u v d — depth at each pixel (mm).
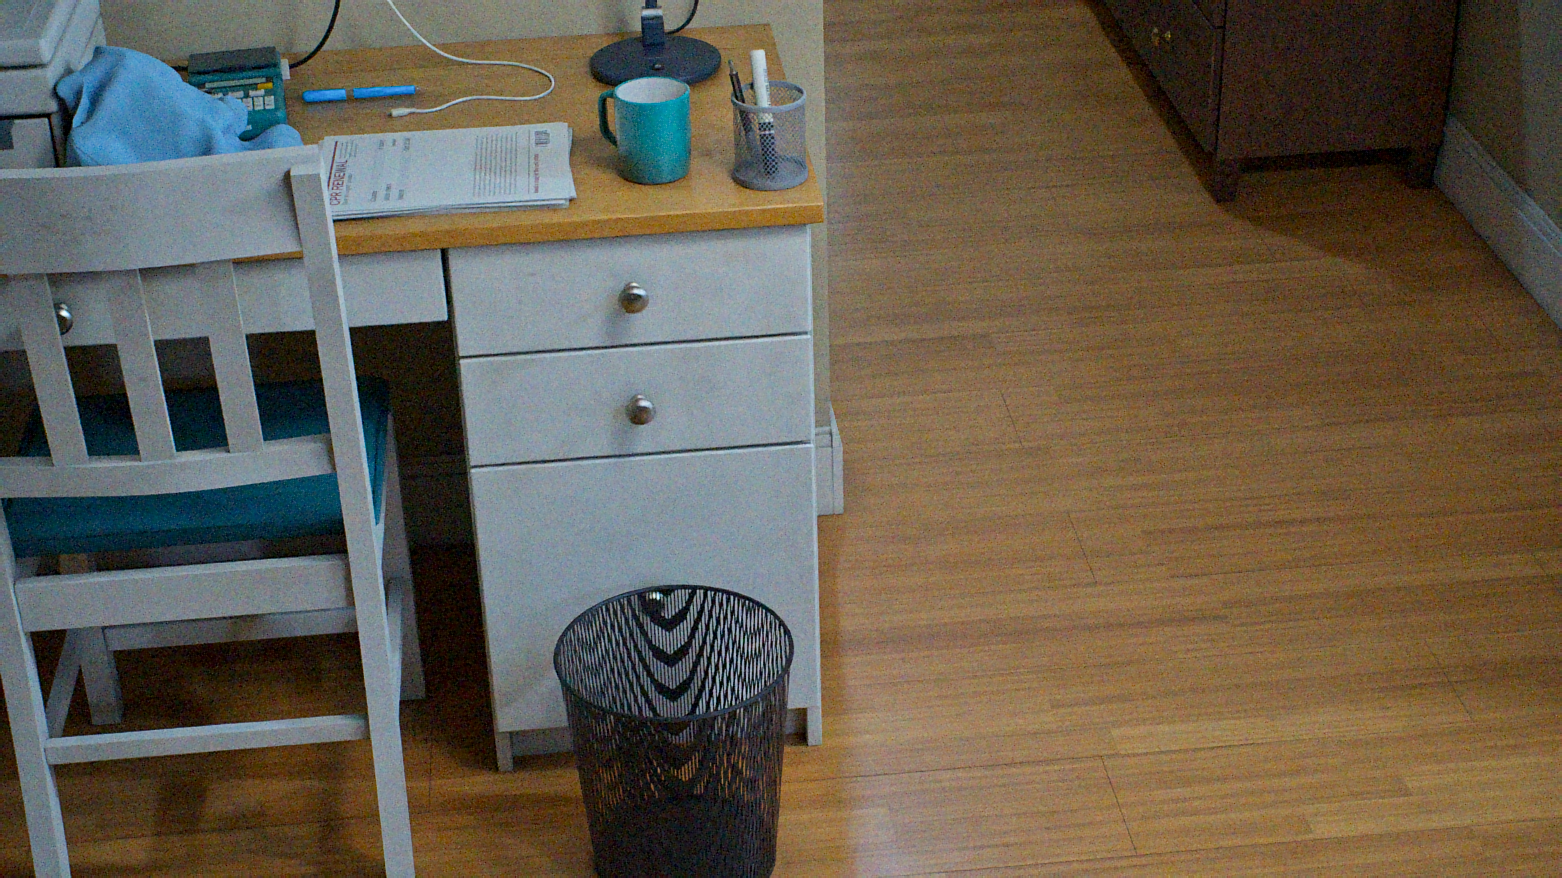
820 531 3461
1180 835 2844
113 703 3082
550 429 2737
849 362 3912
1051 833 2854
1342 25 4258
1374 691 3083
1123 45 5139
